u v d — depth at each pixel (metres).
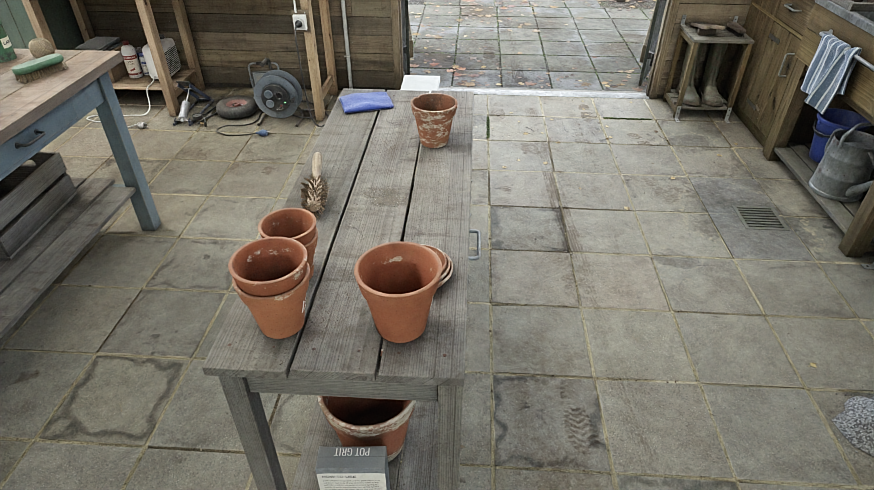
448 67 4.372
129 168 2.463
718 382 1.965
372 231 1.298
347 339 1.033
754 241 2.612
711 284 2.373
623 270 2.444
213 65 3.953
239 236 2.632
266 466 1.212
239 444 1.768
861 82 2.432
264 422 1.170
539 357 2.052
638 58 4.545
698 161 3.210
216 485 1.660
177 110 3.667
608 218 2.757
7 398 1.903
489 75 4.242
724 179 3.052
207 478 1.677
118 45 3.751
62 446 1.760
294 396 1.913
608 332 2.153
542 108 3.780
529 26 5.213
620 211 2.806
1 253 2.088
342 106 1.831
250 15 3.734
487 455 1.740
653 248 2.567
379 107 1.818
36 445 1.763
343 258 1.220
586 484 1.667
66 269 2.439
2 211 2.060
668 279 2.397
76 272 2.424
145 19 3.300
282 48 3.851
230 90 4.004
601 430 1.812
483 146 3.348
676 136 3.457
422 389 1.048
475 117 3.662
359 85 3.975
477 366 2.020
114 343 2.101
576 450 1.755
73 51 2.261
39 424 1.824
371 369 0.977
